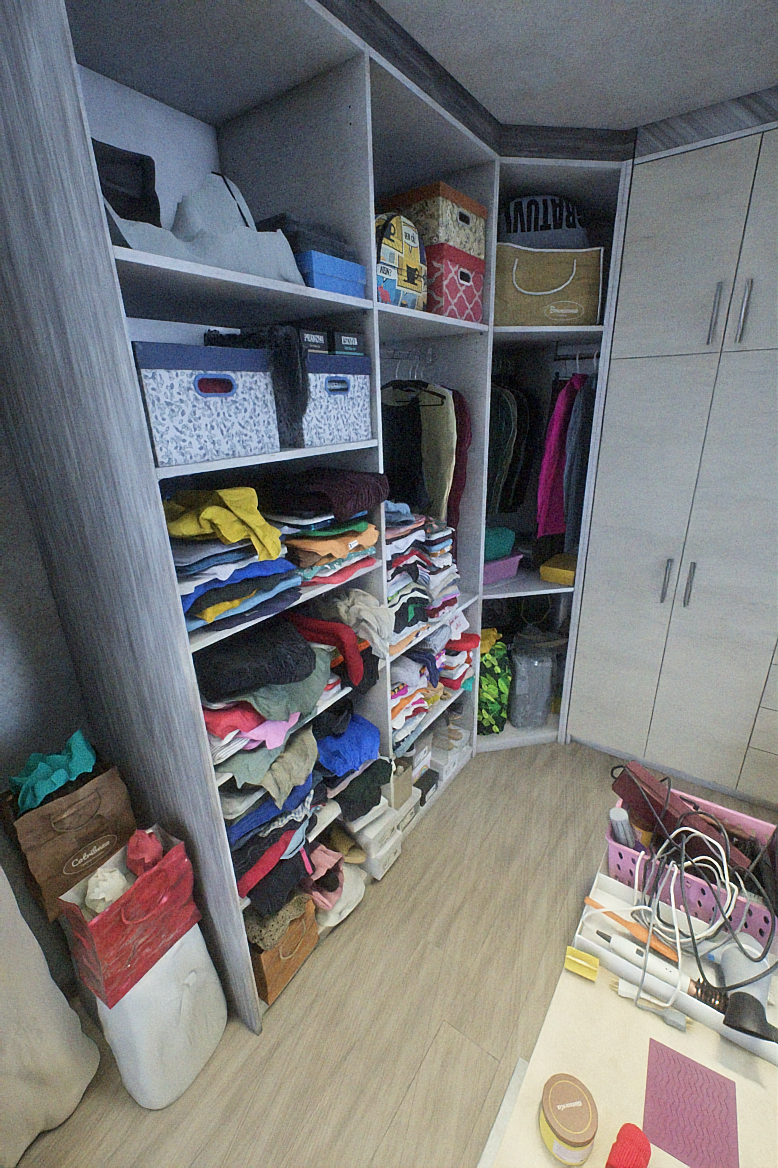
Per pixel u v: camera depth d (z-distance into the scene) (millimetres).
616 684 2374
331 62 1171
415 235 1474
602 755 2568
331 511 1346
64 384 945
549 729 2668
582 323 2006
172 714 1123
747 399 1768
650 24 1238
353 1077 1378
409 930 1754
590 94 1522
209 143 1428
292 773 1360
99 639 1232
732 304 1713
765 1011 960
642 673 2286
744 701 2077
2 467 1184
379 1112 1309
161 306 1206
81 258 792
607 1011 1075
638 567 2153
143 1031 1216
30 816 1149
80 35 1061
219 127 1425
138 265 848
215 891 1308
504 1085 1353
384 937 1733
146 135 1292
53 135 738
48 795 1227
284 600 1252
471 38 1267
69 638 1350
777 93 1508
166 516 1123
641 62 1380
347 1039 1460
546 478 2298
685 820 1303
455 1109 1310
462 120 1488
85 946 1150
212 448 1026
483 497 2093
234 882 1297
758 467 1810
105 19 1019
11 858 1362
